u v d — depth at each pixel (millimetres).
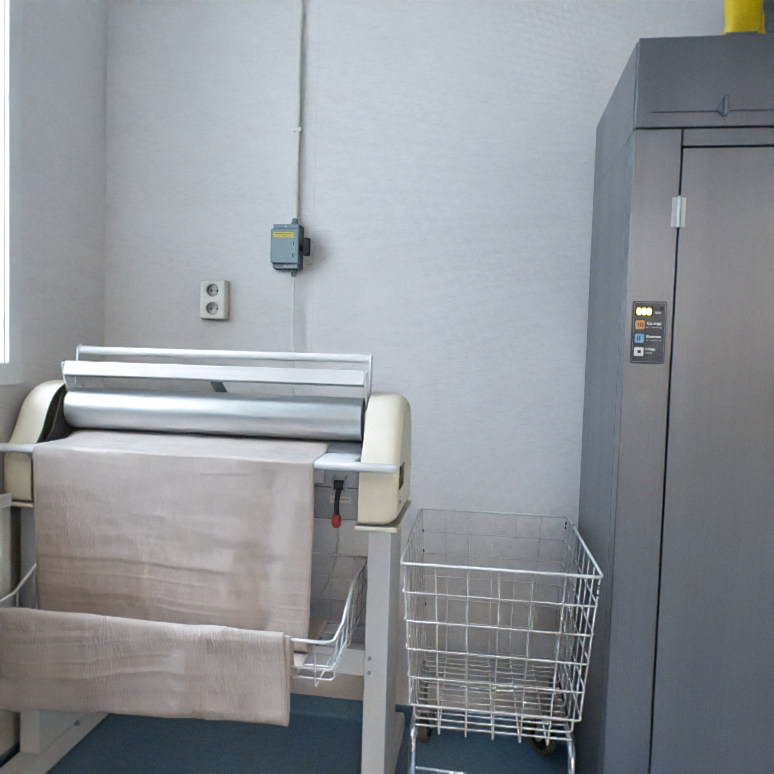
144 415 1752
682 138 1395
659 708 1454
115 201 2196
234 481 1569
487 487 2063
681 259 1403
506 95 1998
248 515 1568
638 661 1455
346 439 1705
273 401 1715
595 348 1800
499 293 2029
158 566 1616
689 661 1440
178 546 1600
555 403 2021
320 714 2171
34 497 1652
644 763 1464
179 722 2110
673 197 1398
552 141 1985
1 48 1722
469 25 2004
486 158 2016
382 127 2057
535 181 1998
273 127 2107
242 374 1714
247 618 1590
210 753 1954
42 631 1497
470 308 2044
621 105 1559
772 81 1361
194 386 2187
